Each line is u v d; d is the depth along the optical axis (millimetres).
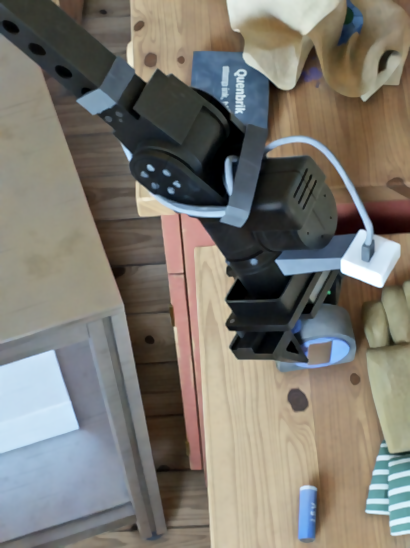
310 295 1066
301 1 1238
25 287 1258
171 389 2026
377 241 992
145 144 972
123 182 2227
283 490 1099
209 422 1133
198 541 1897
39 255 1276
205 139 979
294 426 1129
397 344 1143
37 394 1752
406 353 1133
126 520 1786
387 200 1208
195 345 1501
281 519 1085
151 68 1261
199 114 981
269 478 1105
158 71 963
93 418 1841
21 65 1401
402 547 1069
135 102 960
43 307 1246
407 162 1196
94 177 2235
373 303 1168
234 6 1290
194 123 977
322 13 1252
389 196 1202
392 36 1194
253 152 993
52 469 1802
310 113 1227
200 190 974
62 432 1823
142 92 953
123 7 2433
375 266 978
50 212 1302
